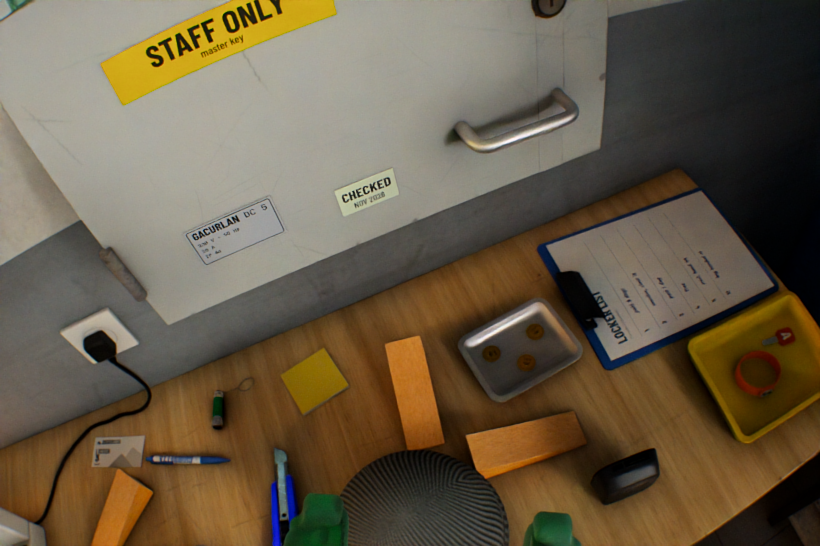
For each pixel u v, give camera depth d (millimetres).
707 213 807
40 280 594
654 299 739
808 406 594
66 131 318
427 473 527
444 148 451
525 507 615
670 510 571
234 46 325
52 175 335
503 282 810
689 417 633
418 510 495
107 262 398
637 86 712
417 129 427
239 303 754
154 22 293
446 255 836
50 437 787
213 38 315
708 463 592
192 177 385
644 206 844
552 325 745
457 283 824
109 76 304
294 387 766
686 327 703
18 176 489
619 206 854
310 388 760
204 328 765
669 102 757
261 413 754
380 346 785
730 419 589
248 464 711
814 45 765
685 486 583
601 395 679
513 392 687
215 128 364
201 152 373
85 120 319
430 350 766
